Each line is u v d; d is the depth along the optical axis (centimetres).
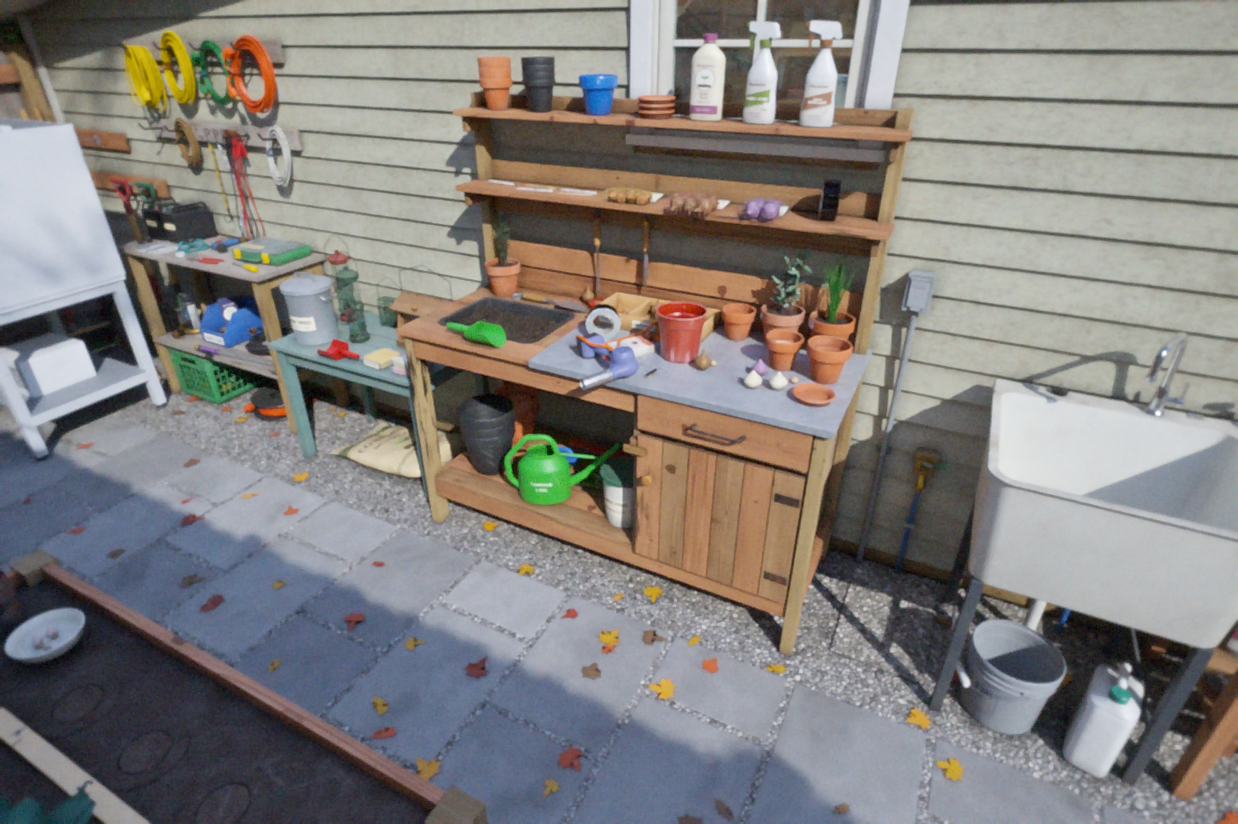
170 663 129.9
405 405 359.7
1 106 381.3
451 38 254.6
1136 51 168.5
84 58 362.2
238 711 120.7
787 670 220.7
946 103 191.3
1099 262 189.9
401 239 310.0
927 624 236.4
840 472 245.4
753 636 233.1
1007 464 212.6
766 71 194.7
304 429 324.6
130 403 382.0
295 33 288.5
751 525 208.3
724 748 196.6
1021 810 180.6
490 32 246.4
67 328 434.2
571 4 228.0
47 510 296.5
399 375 275.1
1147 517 152.4
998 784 186.9
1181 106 168.8
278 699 119.2
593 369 214.9
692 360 218.7
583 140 247.3
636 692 213.7
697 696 212.0
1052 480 208.2
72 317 432.0
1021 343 207.6
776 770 190.7
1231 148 167.1
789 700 210.8
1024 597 243.2
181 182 368.2
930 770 190.7
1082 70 174.4
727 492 207.3
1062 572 169.3
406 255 313.5
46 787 108.8
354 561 267.0
